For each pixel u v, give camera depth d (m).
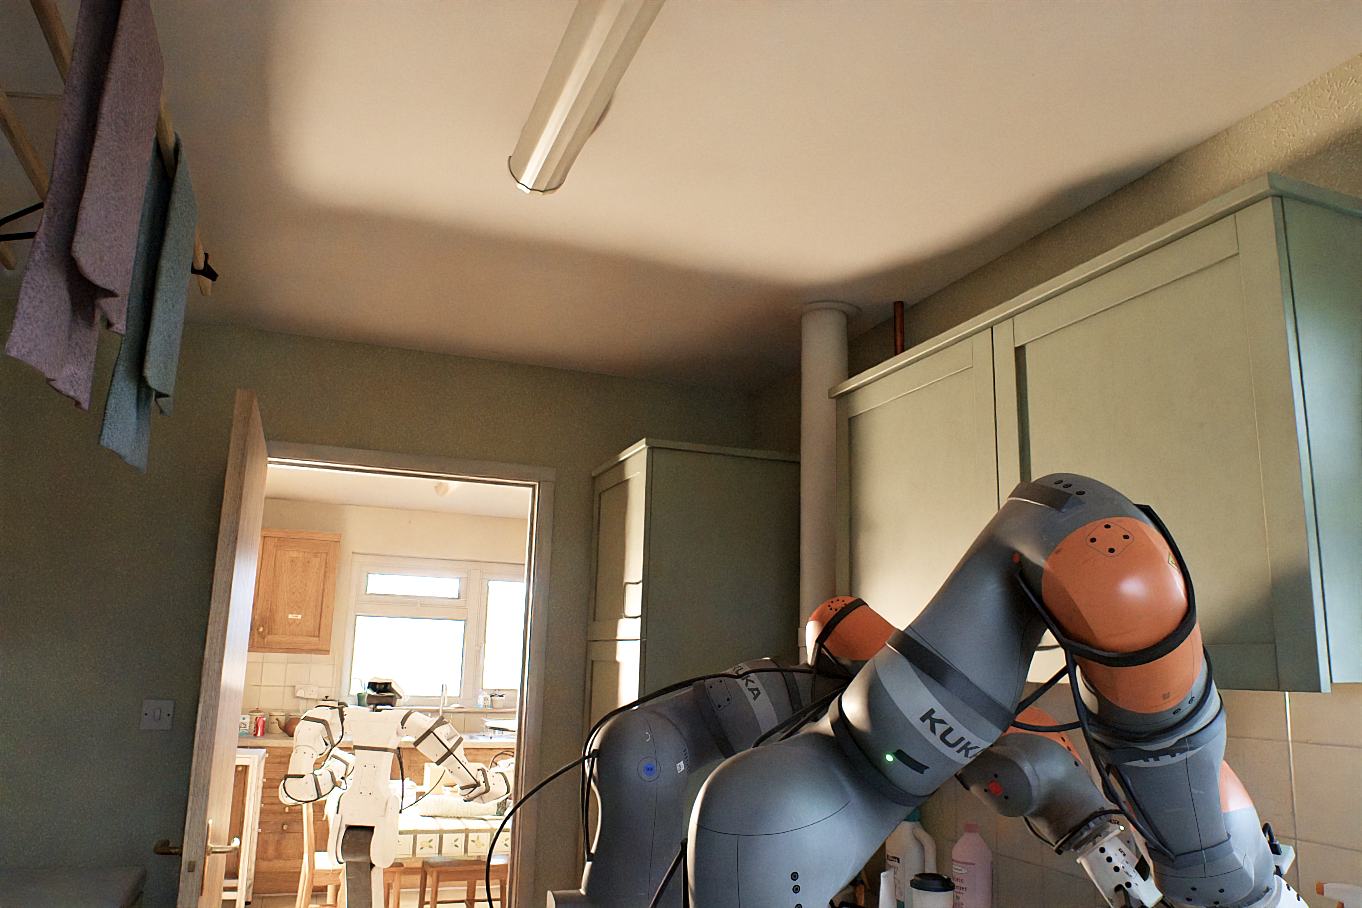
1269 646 1.264
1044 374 1.742
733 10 1.519
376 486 6.044
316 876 4.495
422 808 4.273
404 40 1.615
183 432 2.988
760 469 2.986
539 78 1.715
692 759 1.701
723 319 2.909
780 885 0.922
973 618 0.936
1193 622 0.832
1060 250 2.194
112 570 2.851
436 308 2.885
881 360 2.875
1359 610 1.237
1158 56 1.590
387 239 2.408
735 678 1.672
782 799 0.953
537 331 3.065
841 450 2.389
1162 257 1.501
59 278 0.896
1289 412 1.271
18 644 2.732
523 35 1.595
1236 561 1.334
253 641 6.184
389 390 3.232
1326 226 1.354
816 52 1.618
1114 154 1.904
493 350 3.269
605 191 2.130
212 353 3.059
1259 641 1.288
